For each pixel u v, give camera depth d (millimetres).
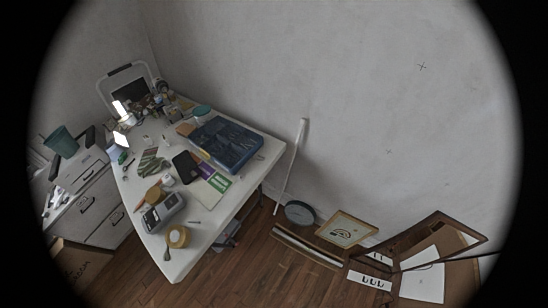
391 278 618
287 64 372
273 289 648
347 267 733
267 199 1112
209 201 366
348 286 636
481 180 173
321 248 800
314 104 414
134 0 418
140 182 373
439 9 94
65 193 313
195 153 485
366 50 237
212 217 336
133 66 683
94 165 441
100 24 334
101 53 435
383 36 196
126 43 551
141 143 502
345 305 545
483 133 138
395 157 351
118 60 562
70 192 314
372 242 732
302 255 814
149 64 790
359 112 345
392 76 238
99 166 471
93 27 307
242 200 386
